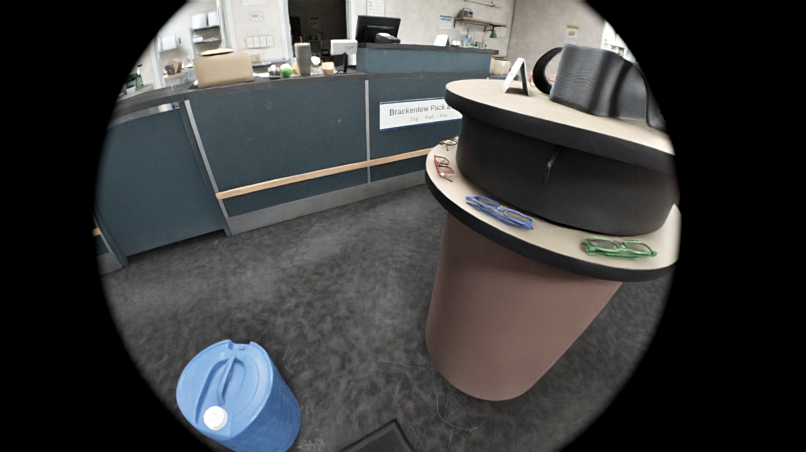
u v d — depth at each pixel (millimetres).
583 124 348
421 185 2364
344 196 2016
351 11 3322
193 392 582
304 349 1084
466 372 867
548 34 4184
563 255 399
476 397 926
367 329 1175
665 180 353
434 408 898
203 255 1544
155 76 2572
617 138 306
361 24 1714
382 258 1564
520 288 577
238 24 2775
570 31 3819
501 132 469
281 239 1695
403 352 1086
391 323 1203
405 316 1235
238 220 1680
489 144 504
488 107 421
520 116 379
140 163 1235
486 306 669
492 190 527
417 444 797
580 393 901
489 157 512
